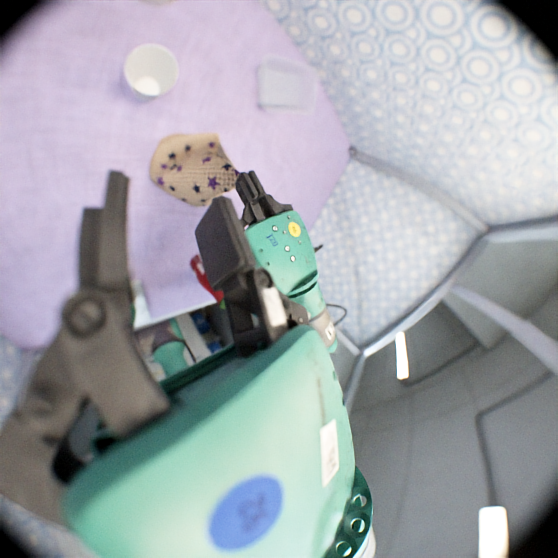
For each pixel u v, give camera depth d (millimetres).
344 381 2280
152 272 366
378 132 321
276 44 108
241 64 130
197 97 152
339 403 53
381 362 2038
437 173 289
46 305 152
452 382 661
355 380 578
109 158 137
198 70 110
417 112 150
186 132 196
